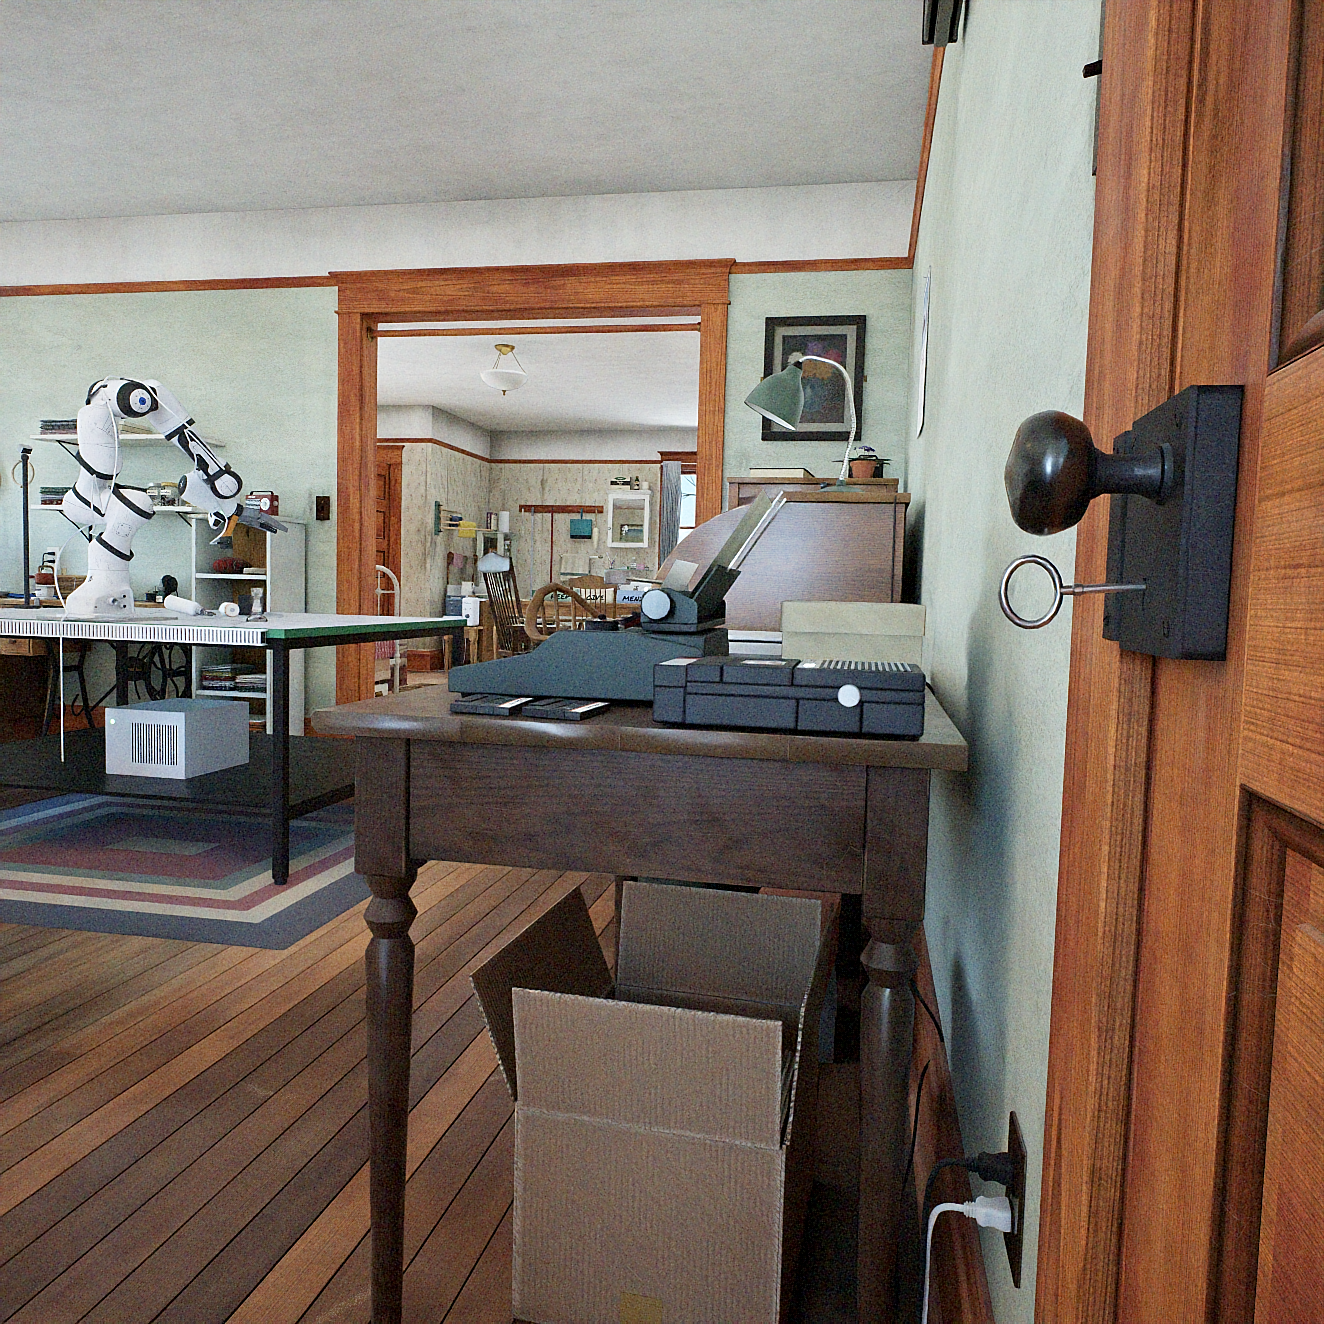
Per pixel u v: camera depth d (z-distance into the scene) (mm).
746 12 3103
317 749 3937
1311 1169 339
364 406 4859
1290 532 358
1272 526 374
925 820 992
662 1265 1181
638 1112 1169
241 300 4925
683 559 2780
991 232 1354
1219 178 448
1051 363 856
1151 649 452
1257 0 410
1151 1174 487
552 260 4625
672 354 7626
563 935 1490
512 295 4648
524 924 2666
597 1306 1203
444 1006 2135
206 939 2477
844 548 2697
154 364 5033
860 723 973
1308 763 336
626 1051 1154
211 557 4798
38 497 5202
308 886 2928
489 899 2871
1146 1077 502
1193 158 486
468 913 2743
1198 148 479
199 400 4999
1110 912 525
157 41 3366
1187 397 415
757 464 4507
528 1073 1193
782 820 1026
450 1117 1691
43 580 4689
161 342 5019
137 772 3319
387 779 1096
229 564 4717
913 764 956
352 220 4794
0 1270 1290
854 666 1009
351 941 2505
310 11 3164
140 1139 1599
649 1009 1134
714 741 991
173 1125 1642
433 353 7813
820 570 2712
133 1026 1999
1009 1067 926
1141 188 503
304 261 4851
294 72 3547
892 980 1014
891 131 3870
